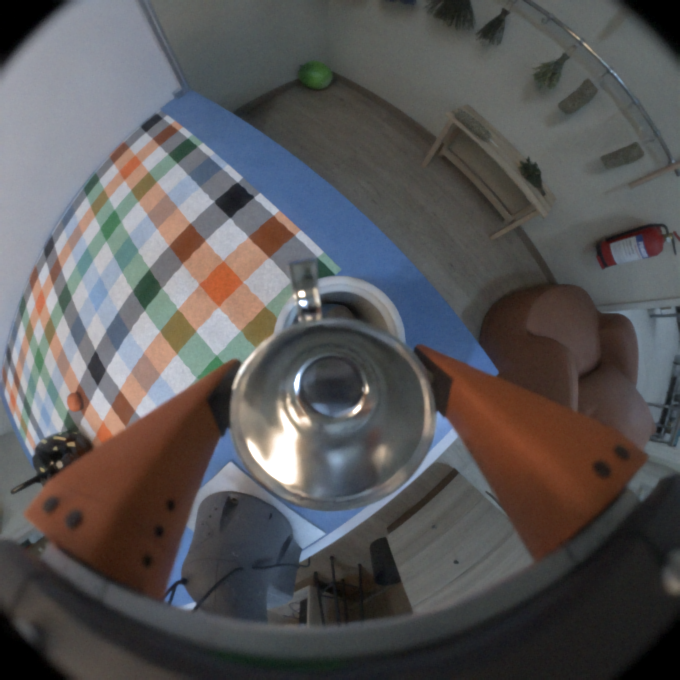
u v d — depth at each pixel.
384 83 0.987
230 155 0.413
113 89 0.202
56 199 0.296
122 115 0.296
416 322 0.454
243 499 0.398
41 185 0.216
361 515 0.451
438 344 0.459
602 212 0.642
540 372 0.763
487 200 1.258
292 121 1.131
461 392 0.064
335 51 0.886
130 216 0.385
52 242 0.346
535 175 0.747
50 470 0.211
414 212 1.206
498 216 1.266
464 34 0.411
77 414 0.369
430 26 0.454
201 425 0.058
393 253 0.449
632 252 0.528
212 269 0.412
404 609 0.893
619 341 0.773
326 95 1.148
